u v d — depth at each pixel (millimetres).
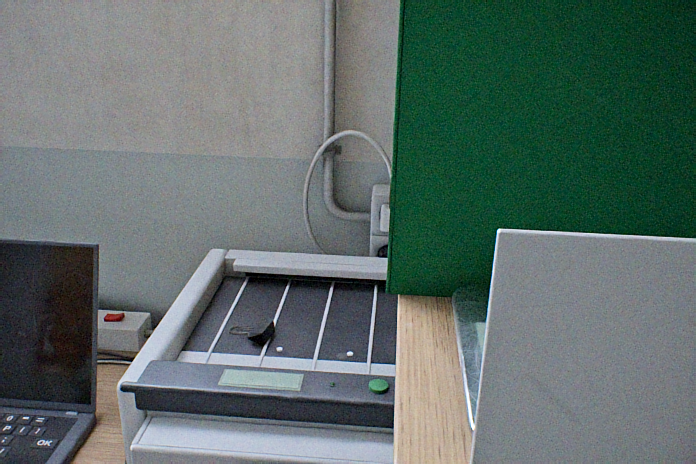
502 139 431
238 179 1013
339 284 905
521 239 225
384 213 935
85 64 965
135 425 647
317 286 898
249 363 722
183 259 1075
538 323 237
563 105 420
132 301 1114
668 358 238
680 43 400
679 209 439
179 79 962
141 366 660
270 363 723
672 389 242
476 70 416
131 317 1076
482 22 405
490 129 430
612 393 245
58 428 851
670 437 250
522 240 225
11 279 874
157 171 1020
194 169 1013
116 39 947
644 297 229
